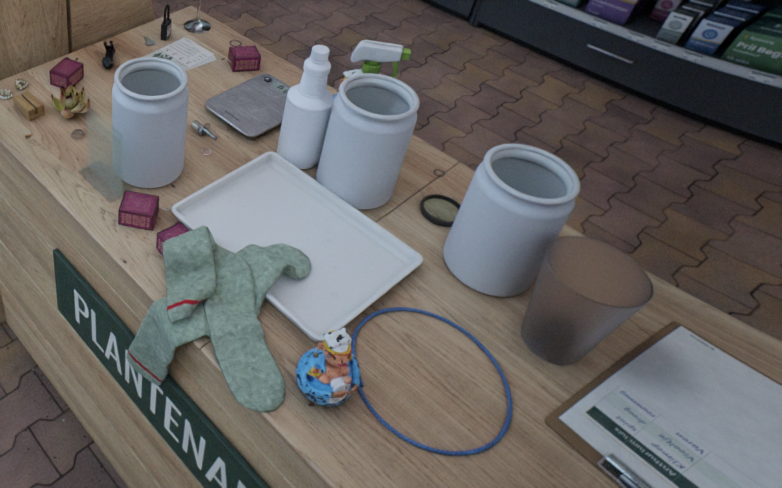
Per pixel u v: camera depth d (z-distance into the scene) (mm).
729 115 2866
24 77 1610
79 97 1498
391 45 1263
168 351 1112
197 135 1449
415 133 2913
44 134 1447
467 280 1137
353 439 943
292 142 1335
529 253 1060
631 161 2786
